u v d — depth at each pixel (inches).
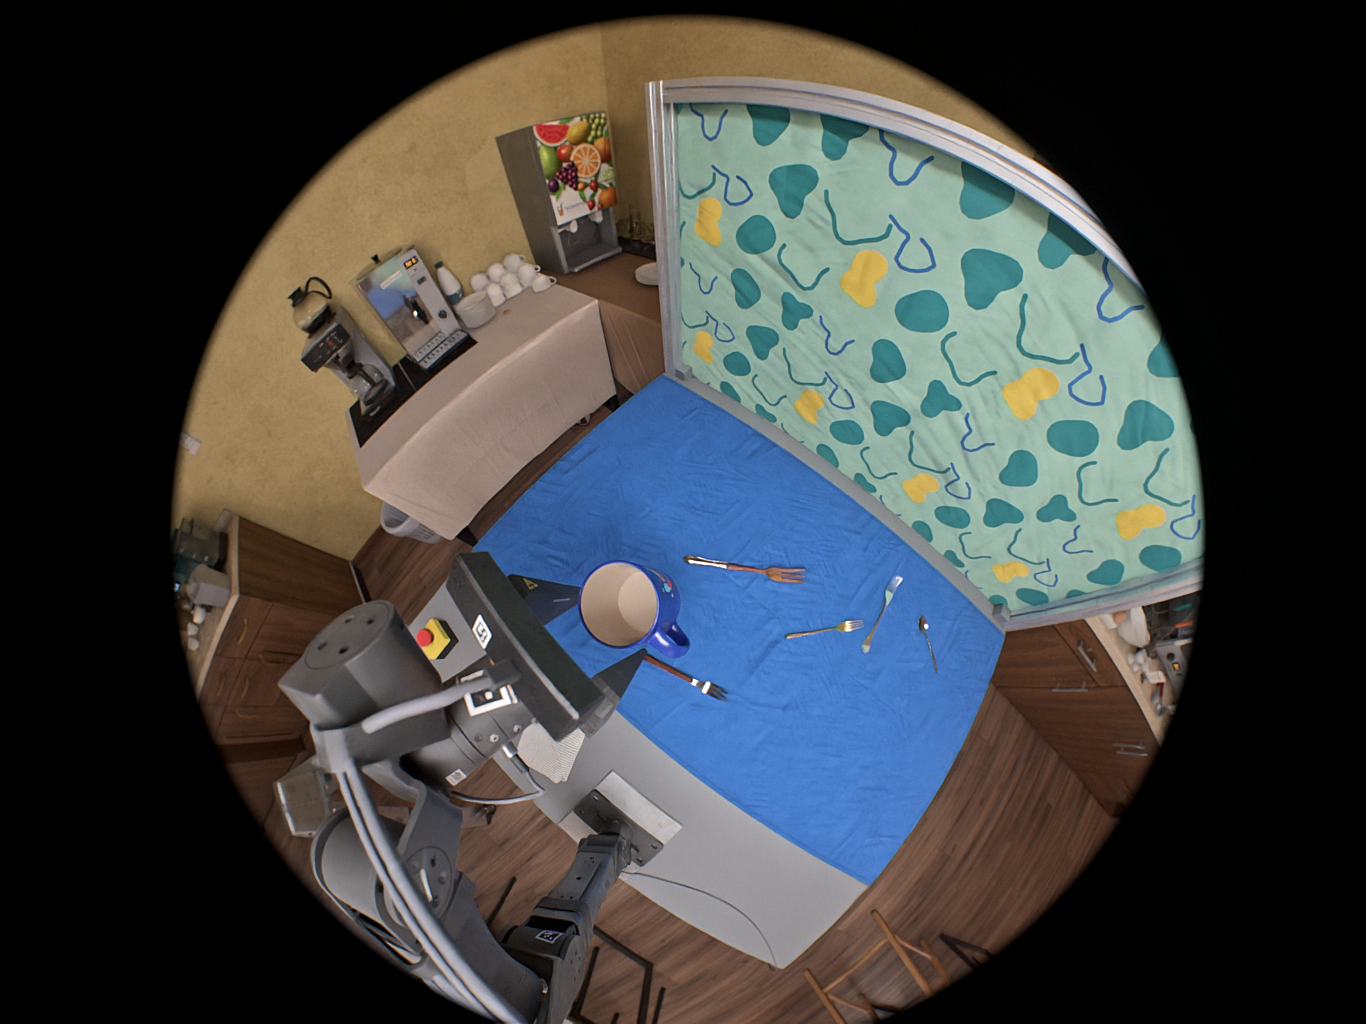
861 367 19.73
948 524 23.60
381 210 21.26
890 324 15.63
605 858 12.50
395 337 32.33
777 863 17.40
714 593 25.64
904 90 11.07
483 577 6.34
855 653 23.62
